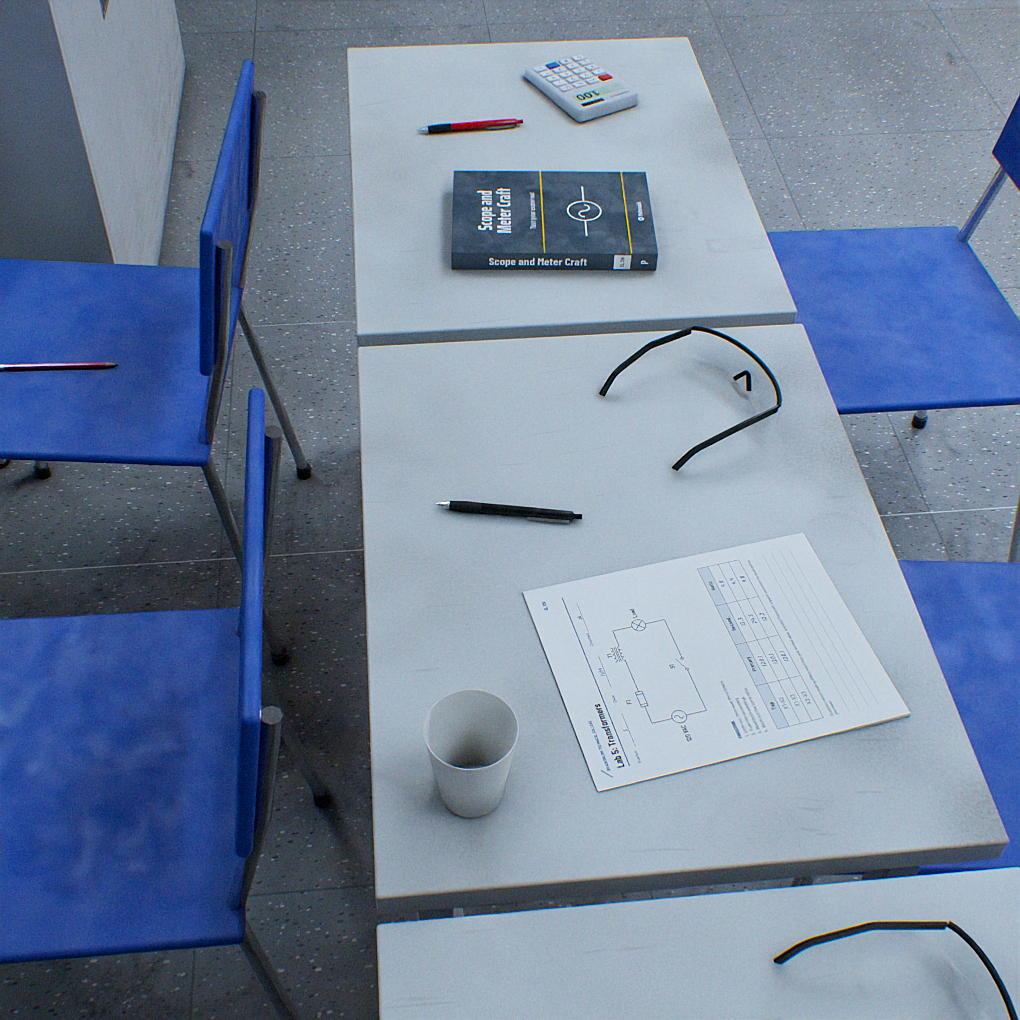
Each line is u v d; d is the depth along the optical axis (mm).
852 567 1222
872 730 1099
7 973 1697
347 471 2335
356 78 1822
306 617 2107
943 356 1880
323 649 2064
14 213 2209
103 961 1710
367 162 1677
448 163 1679
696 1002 937
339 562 2188
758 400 1379
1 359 1824
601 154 1701
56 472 2319
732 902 990
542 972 950
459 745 1048
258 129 1778
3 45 1995
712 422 1355
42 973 1698
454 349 1427
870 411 1798
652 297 1497
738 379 1402
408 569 1210
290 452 2365
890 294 1975
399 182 1647
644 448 1326
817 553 1233
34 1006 1668
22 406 1763
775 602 1189
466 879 999
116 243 2326
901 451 2397
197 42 3394
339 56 3358
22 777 1374
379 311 1470
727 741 1086
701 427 1349
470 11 3540
